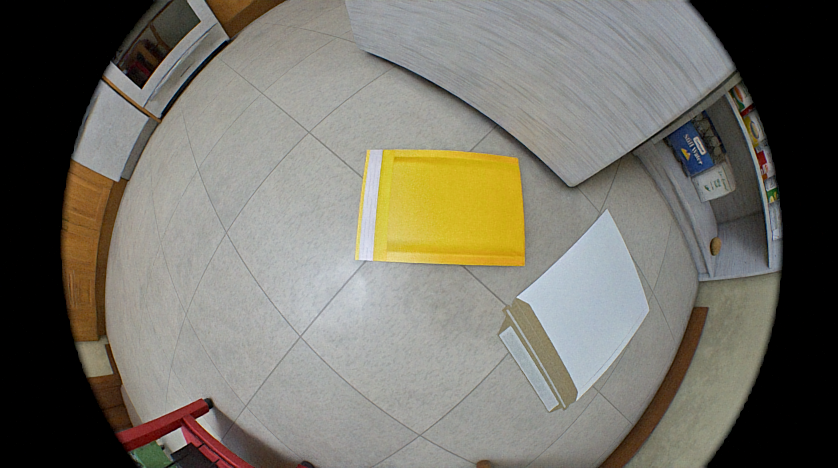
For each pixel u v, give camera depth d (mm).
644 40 64
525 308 366
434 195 382
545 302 366
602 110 186
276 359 348
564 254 378
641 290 366
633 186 406
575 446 310
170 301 355
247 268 374
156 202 400
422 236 373
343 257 378
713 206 306
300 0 571
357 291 370
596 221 388
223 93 456
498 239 371
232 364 341
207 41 385
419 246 374
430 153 402
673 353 334
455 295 370
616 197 400
